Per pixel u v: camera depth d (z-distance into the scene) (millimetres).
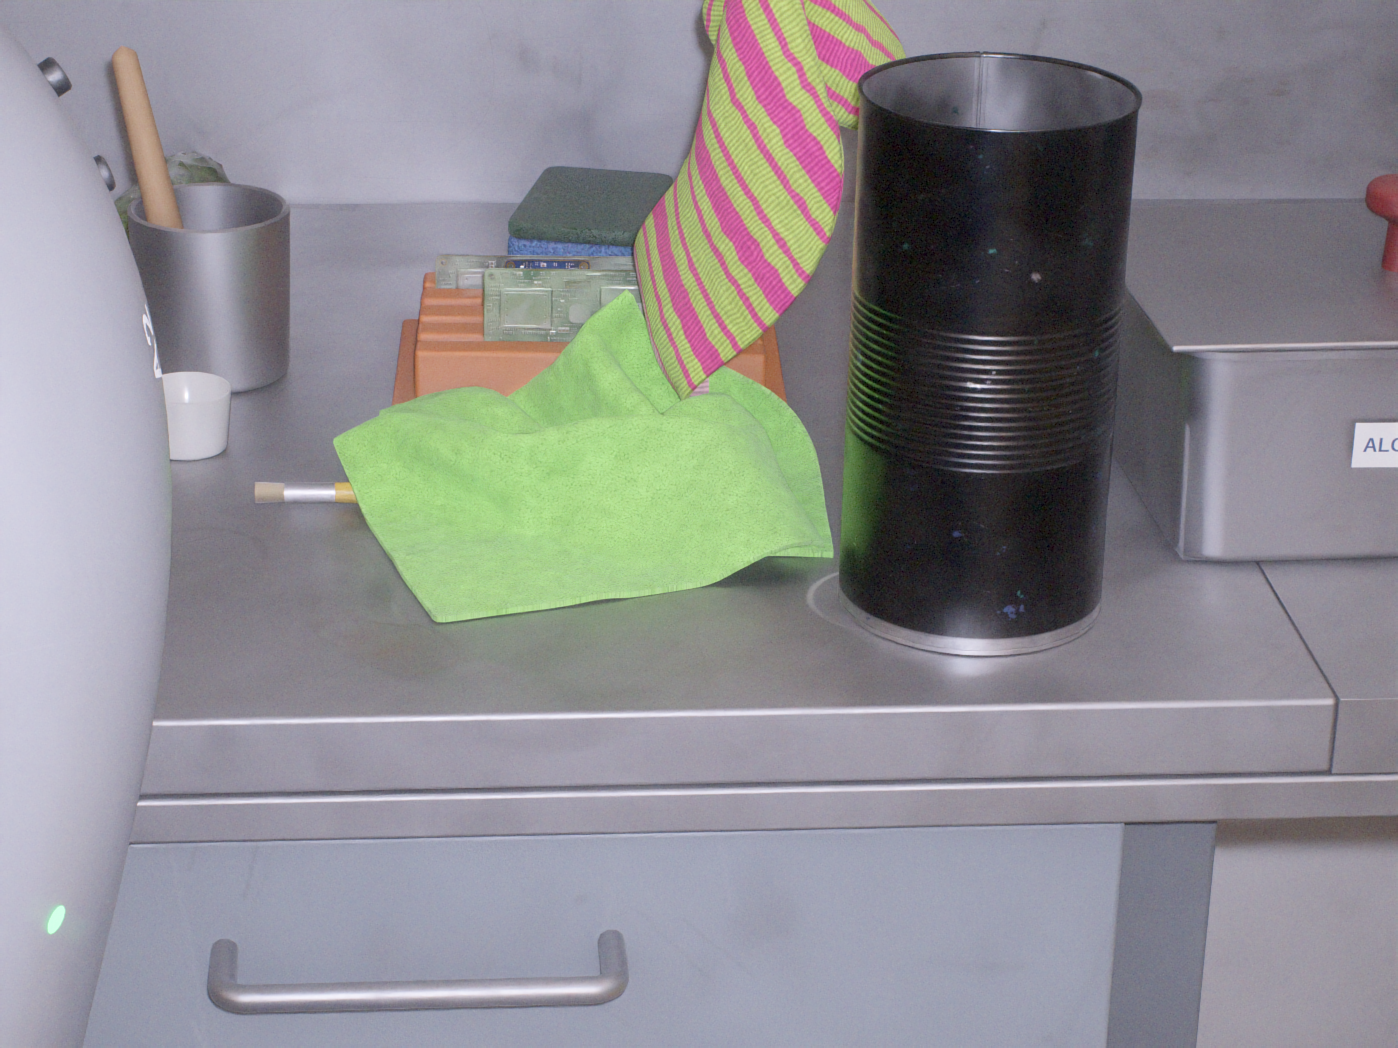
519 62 1701
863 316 1225
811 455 1399
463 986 1200
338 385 1483
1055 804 1222
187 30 1679
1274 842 1957
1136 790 1223
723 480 1319
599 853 1225
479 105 1707
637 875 1230
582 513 1325
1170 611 1284
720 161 1353
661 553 1311
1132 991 1300
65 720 481
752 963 1249
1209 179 1757
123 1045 1239
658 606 1278
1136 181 1754
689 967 1247
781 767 1209
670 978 1248
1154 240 1383
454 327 1467
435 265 1514
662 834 1225
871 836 1232
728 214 1355
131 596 493
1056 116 1257
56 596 472
